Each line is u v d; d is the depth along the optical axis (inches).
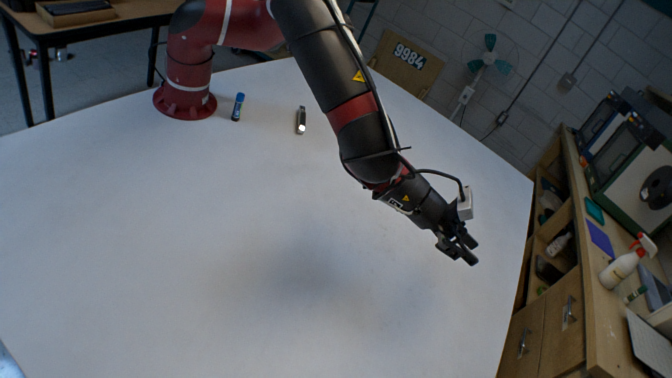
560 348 36.83
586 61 88.01
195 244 28.10
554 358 36.56
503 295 38.22
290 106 49.78
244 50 127.45
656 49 75.89
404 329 30.01
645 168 50.70
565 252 72.70
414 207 25.50
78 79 79.95
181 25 30.44
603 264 42.64
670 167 44.82
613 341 31.07
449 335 31.27
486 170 60.39
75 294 20.67
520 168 113.41
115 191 28.23
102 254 23.77
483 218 48.41
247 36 32.42
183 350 21.64
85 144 30.24
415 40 112.41
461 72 109.75
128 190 28.92
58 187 25.71
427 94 118.96
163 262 25.70
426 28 108.75
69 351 17.94
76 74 81.02
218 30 30.89
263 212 33.63
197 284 25.66
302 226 34.31
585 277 39.94
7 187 23.25
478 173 58.13
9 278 18.95
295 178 39.00
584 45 86.33
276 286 28.39
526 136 107.86
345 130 18.98
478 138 116.67
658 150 48.30
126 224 26.53
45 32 41.81
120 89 83.92
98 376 17.80
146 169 31.46
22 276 19.49
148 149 33.34
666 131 77.22
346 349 26.59
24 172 24.95
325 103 18.89
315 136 46.60
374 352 27.28
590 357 29.15
